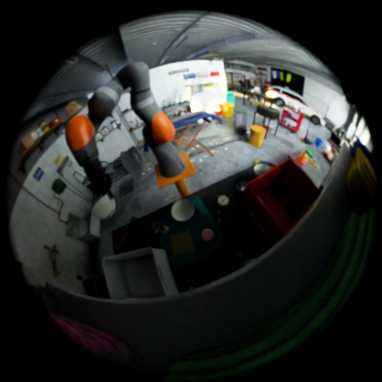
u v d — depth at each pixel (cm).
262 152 192.1
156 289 42.0
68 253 92.5
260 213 39.5
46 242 50.9
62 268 61.9
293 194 50.7
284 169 50.7
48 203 77.8
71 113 117.0
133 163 197.0
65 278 56.0
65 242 96.5
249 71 524.8
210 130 261.3
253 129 175.7
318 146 65.9
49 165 82.8
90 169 26.1
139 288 42.7
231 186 64.2
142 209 176.5
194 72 161.8
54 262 48.7
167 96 208.2
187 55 285.7
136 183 211.0
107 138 227.1
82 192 191.8
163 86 178.9
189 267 46.8
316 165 55.6
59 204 108.2
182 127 268.2
